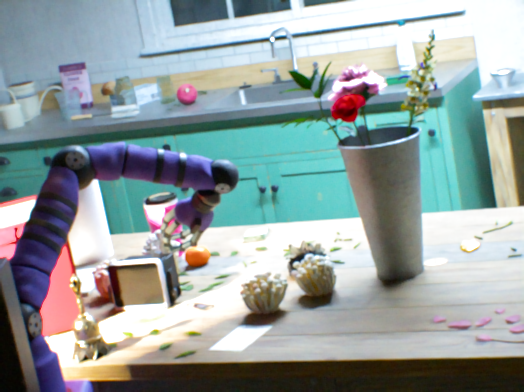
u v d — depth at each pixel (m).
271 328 2.808
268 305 2.903
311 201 5.617
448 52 5.778
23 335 2.388
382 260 2.966
